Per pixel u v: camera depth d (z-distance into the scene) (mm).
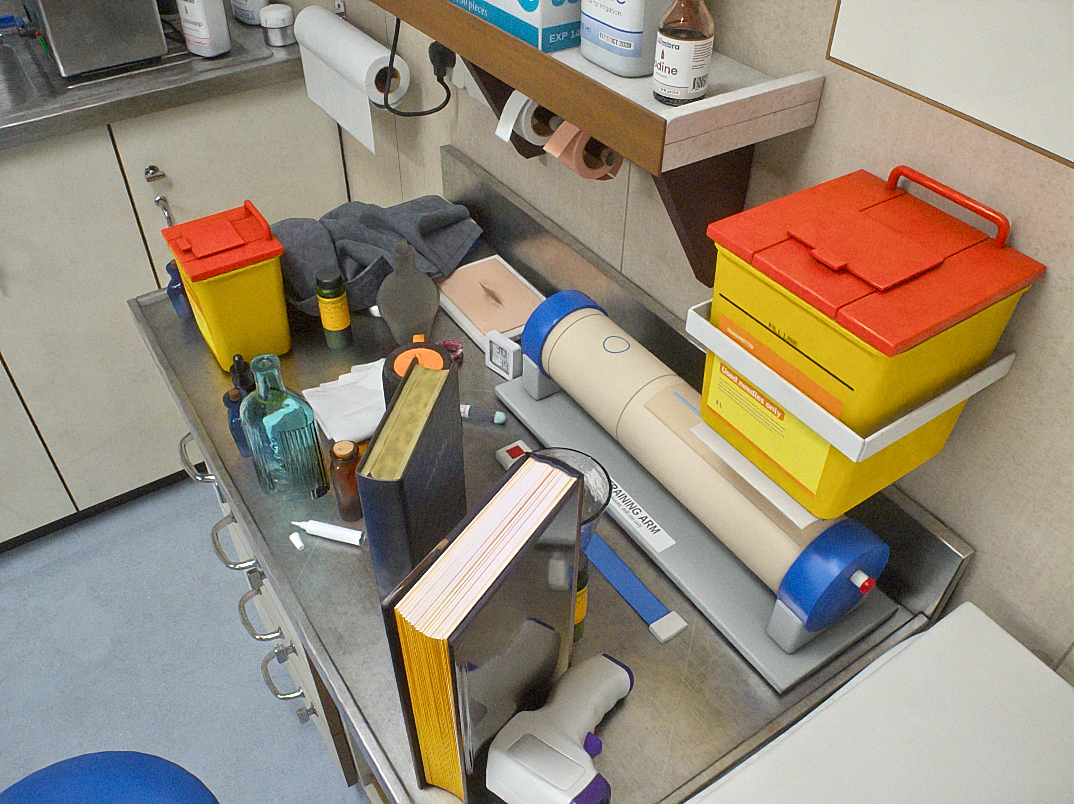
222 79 1444
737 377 659
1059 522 652
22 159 1361
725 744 698
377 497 631
